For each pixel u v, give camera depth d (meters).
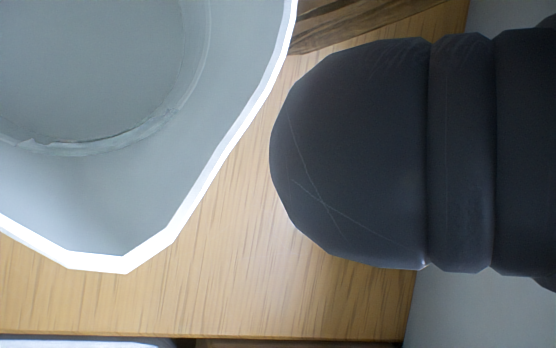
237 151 0.237
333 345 0.271
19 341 0.215
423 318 0.270
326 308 0.264
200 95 0.157
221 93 0.137
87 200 0.135
